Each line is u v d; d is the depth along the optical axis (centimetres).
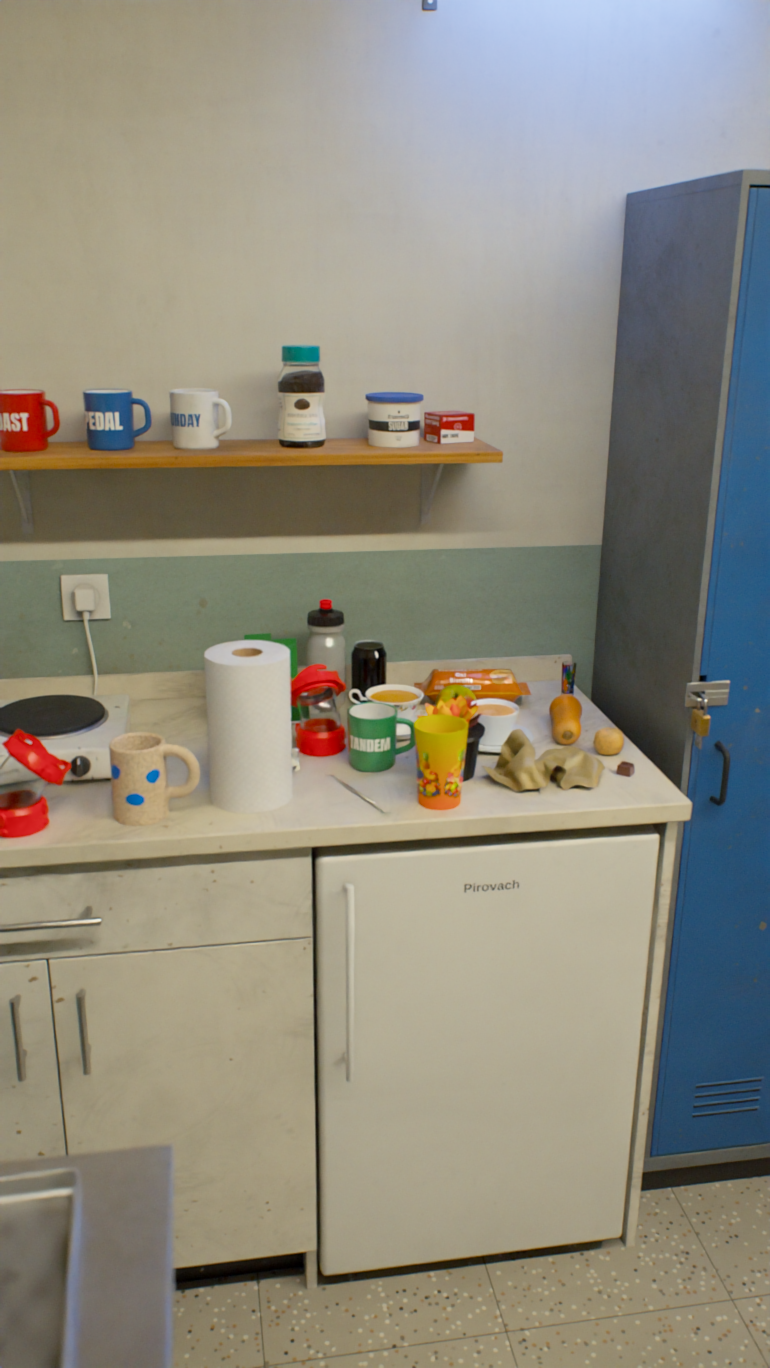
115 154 186.8
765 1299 196.6
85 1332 87.3
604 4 191.9
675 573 188.9
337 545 213.9
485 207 199.1
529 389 210.6
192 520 207.9
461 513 216.0
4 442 185.7
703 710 181.9
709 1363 184.7
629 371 204.4
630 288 202.2
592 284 206.4
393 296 201.3
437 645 223.6
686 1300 196.2
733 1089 213.7
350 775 182.9
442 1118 188.2
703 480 177.0
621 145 199.6
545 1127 192.4
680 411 184.1
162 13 181.5
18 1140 175.8
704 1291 198.0
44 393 186.3
